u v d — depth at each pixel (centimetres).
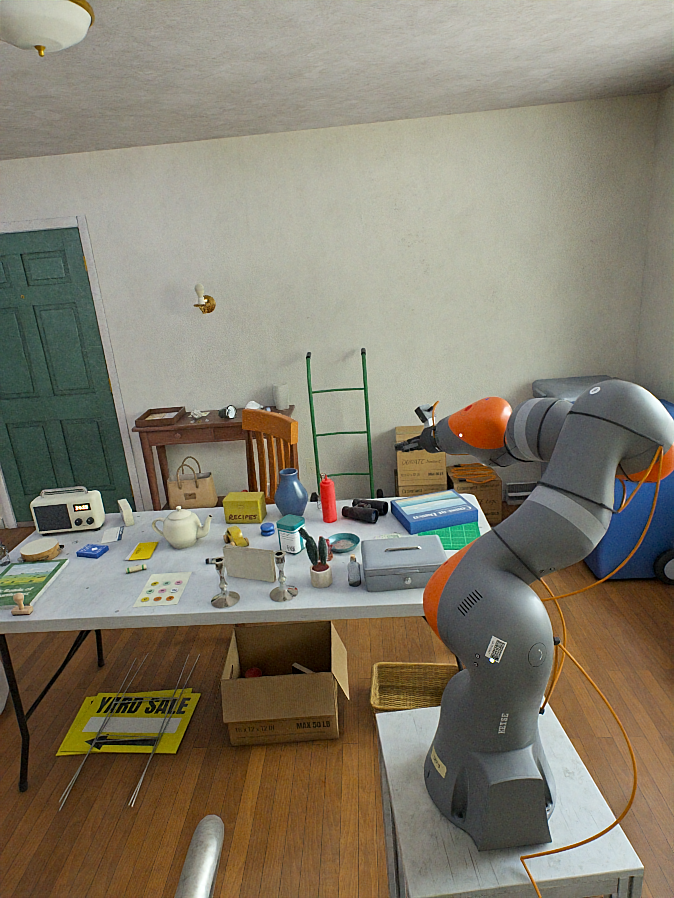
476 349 363.8
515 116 322.5
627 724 207.3
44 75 207.9
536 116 322.0
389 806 128.6
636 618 263.4
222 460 395.9
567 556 94.4
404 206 339.7
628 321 354.0
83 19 153.8
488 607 89.2
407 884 91.7
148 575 192.3
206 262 355.2
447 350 364.9
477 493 356.5
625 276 346.0
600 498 93.6
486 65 240.5
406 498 222.6
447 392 373.4
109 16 165.2
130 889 166.4
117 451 397.7
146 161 338.9
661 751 195.6
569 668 236.4
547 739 115.4
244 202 343.3
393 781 109.1
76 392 387.0
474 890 89.8
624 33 216.9
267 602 171.2
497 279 350.0
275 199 342.0
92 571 198.1
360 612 166.4
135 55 196.2
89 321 370.3
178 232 350.5
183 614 169.5
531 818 93.4
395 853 134.1
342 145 331.2
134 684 248.9
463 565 97.9
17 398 390.3
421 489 357.5
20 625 173.5
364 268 351.8
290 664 237.6
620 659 239.0
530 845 95.5
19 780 206.1
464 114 323.4
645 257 341.5
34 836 184.8
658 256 326.7
